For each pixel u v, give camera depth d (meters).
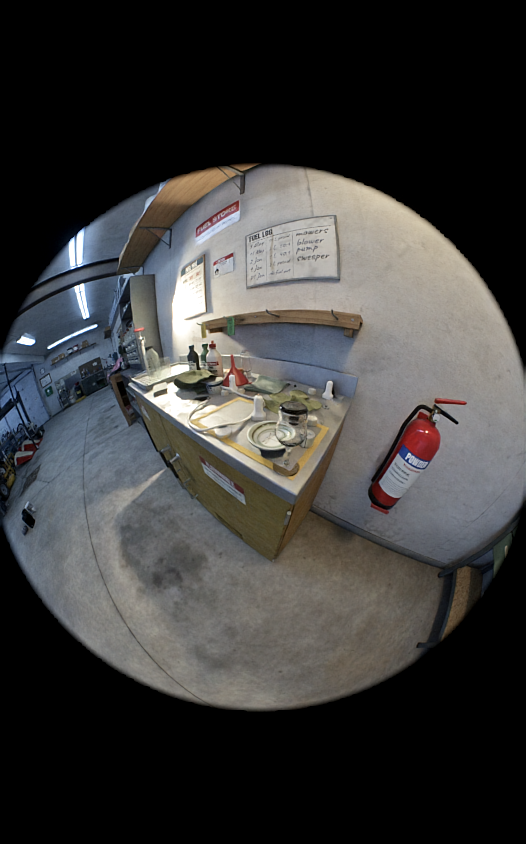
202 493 0.796
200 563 0.774
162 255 0.642
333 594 0.587
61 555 0.399
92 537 0.700
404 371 0.376
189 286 0.712
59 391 3.197
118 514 0.950
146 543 0.816
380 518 0.708
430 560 0.486
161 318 1.105
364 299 0.335
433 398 0.334
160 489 1.223
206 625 0.448
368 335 0.400
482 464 0.212
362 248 0.208
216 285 0.624
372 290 0.297
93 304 1.741
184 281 0.706
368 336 0.402
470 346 0.145
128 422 2.073
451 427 0.310
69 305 0.987
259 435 0.331
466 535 0.274
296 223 0.234
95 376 4.607
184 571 0.713
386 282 0.248
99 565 0.545
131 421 2.244
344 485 0.789
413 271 0.156
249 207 0.220
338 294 0.377
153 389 0.612
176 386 0.603
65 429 2.219
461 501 0.315
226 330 0.767
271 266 0.423
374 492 0.528
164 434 0.725
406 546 0.629
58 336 1.792
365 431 0.585
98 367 4.840
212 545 0.883
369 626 0.341
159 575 0.654
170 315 1.000
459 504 0.324
